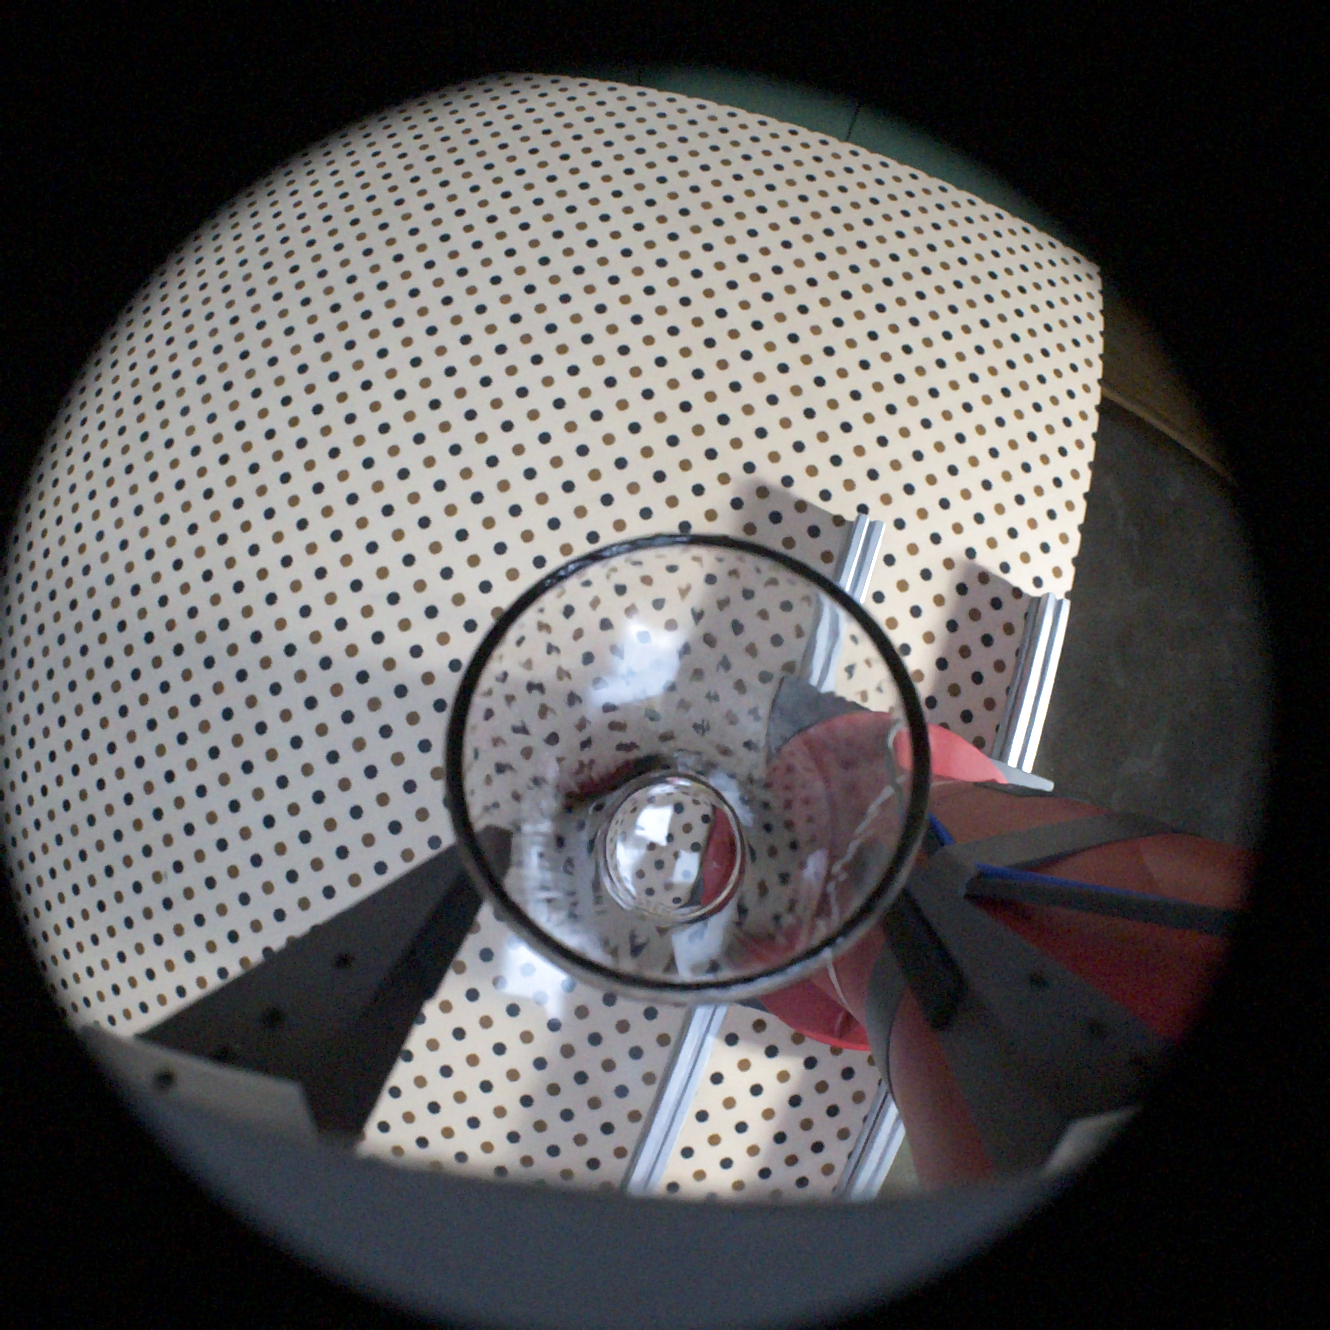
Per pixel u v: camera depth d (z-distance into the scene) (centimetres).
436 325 39.8
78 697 37.2
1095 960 11.5
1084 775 115.3
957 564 39.1
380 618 38.1
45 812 36.5
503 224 40.7
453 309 40.0
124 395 39.2
